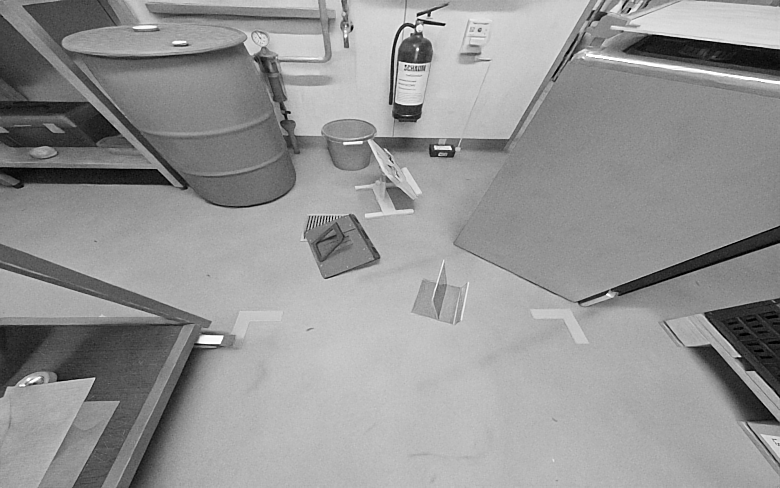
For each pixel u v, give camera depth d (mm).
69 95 1317
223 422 672
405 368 773
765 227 477
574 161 586
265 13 1005
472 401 720
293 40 1118
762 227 479
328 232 1003
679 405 728
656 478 622
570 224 708
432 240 1129
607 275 759
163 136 857
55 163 1140
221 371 753
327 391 726
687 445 667
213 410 689
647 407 722
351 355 794
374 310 897
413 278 992
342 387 734
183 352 609
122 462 470
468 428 678
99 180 1350
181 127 827
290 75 1247
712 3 793
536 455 645
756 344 721
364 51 1160
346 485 598
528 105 1404
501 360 796
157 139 885
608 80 457
